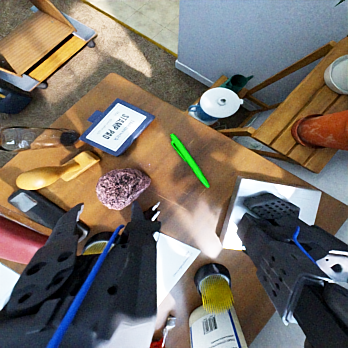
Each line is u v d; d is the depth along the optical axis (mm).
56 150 188
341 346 65
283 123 294
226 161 208
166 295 191
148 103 202
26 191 175
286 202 191
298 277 87
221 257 200
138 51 963
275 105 691
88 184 190
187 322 191
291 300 86
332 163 320
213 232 201
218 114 428
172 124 204
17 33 739
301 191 199
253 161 212
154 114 202
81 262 64
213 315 178
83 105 194
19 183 113
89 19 944
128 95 200
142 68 960
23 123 873
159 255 191
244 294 200
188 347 190
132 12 970
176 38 988
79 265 63
